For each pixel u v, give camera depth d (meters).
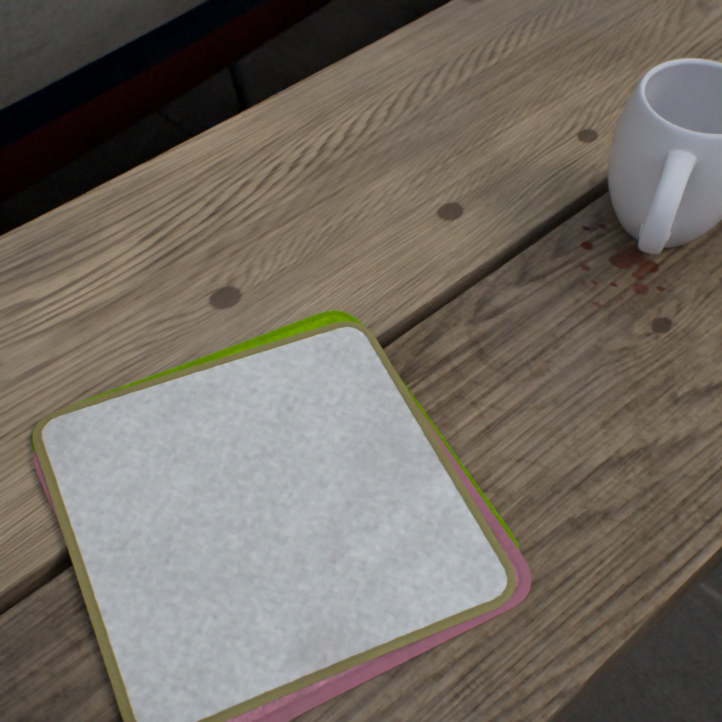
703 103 0.805
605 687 1.287
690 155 0.733
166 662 0.595
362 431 0.695
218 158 0.856
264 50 4.595
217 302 0.764
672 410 0.724
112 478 0.665
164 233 0.803
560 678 0.606
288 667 0.597
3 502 0.658
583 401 0.725
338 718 0.586
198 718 0.578
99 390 0.712
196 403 0.703
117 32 1.236
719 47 0.974
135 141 4.204
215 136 0.872
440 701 0.594
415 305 0.772
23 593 0.639
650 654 1.315
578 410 0.720
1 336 0.736
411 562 0.639
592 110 0.914
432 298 0.780
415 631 0.613
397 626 0.614
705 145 0.729
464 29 0.976
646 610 0.633
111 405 0.699
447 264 0.797
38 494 0.662
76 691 0.589
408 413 0.706
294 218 0.819
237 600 0.619
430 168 0.861
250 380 0.716
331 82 0.922
